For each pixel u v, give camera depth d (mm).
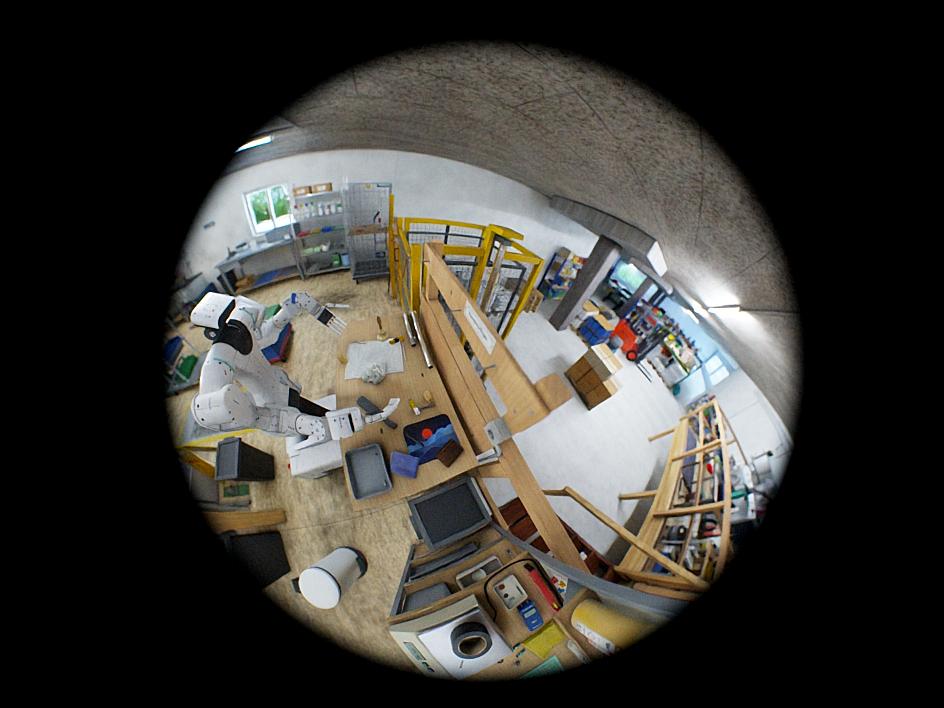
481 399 691
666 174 393
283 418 388
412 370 864
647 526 1253
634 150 390
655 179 513
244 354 256
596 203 1994
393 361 860
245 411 221
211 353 142
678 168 281
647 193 752
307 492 747
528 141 876
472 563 478
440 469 611
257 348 330
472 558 495
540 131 649
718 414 1617
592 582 171
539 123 548
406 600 276
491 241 1065
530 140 845
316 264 2280
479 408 664
